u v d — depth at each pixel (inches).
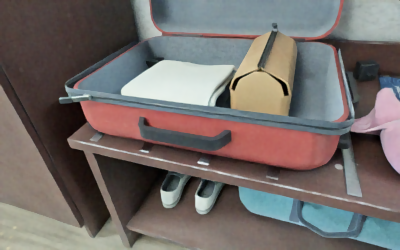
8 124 25.14
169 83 22.08
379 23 28.89
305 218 29.11
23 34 23.05
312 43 26.22
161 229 31.87
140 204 35.15
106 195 28.71
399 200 16.36
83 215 33.70
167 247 34.78
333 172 18.54
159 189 37.13
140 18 38.42
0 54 21.53
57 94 27.25
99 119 21.07
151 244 35.26
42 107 25.80
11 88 22.80
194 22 33.20
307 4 28.24
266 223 31.71
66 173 29.96
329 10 27.60
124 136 21.72
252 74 18.63
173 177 37.96
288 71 19.66
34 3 23.62
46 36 25.14
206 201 31.99
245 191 30.26
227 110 16.08
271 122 15.48
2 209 41.72
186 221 32.60
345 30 30.33
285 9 29.17
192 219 32.78
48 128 26.80
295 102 23.86
